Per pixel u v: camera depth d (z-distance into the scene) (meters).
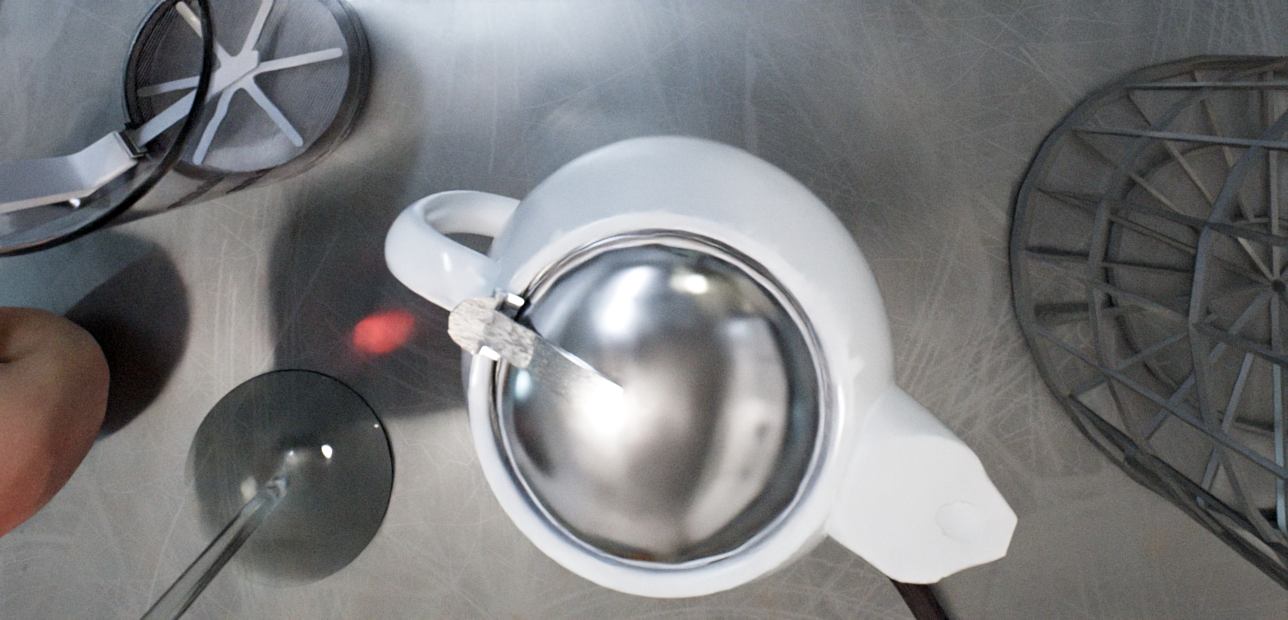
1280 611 0.197
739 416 0.106
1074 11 0.231
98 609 0.214
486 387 0.118
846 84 0.231
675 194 0.127
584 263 0.119
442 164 0.233
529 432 0.110
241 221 0.234
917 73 0.230
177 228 0.234
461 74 0.239
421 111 0.237
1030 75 0.228
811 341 0.116
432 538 0.213
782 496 0.107
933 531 0.114
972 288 0.217
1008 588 0.202
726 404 0.106
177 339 0.228
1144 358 0.206
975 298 0.216
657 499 0.104
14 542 0.219
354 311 0.226
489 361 0.119
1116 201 0.179
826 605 0.203
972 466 0.116
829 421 0.117
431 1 0.244
